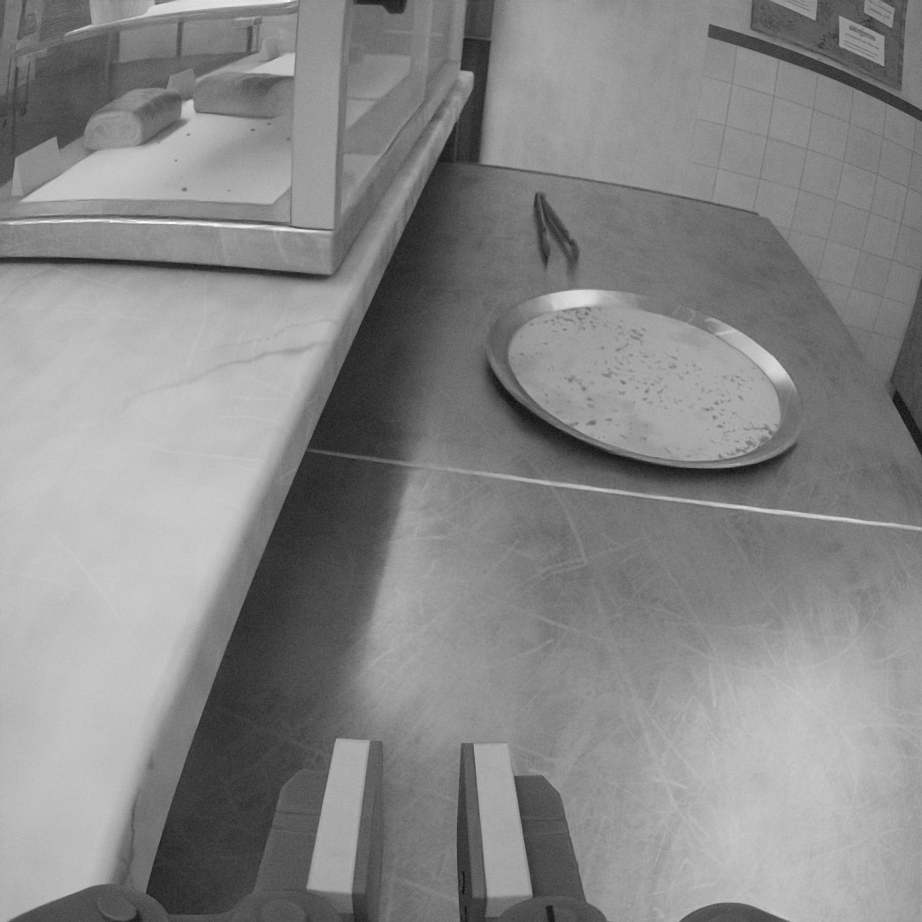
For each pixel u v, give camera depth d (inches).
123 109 24.05
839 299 94.25
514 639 19.77
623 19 77.72
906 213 84.43
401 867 14.24
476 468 25.45
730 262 43.40
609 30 78.90
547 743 17.18
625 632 20.17
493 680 18.64
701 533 23.64
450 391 29.04
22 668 9.24
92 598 10.57
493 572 21.70
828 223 88.26
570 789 16.14
